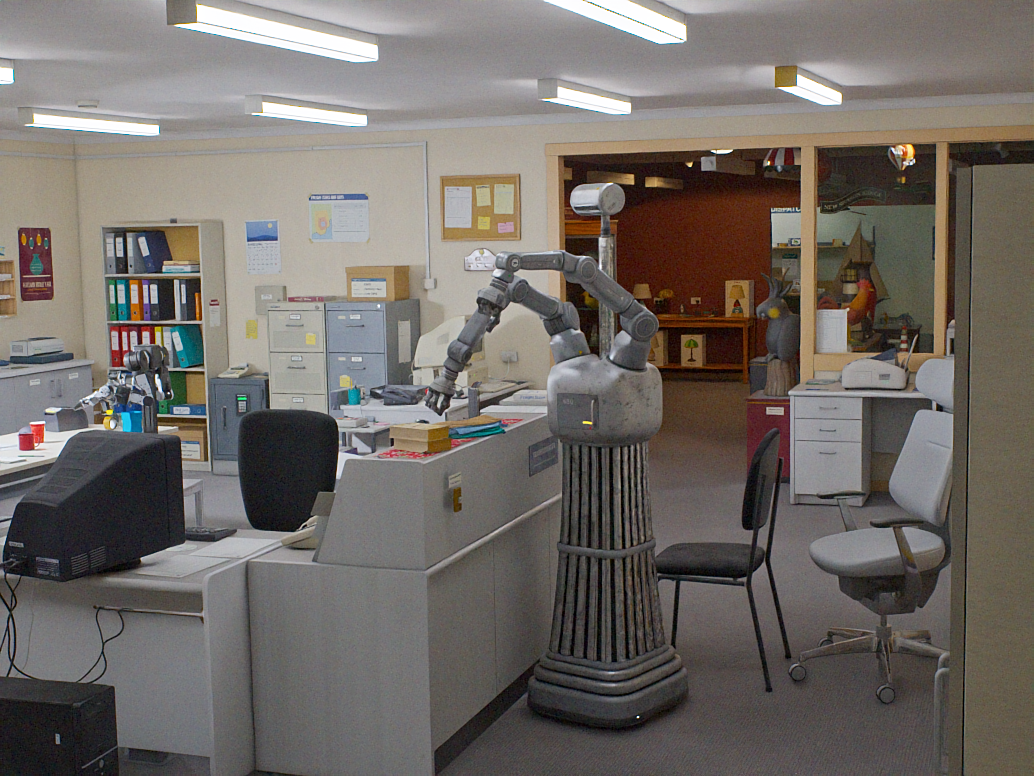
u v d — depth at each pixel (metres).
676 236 17.379
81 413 8.315
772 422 10.330
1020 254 1.841
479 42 6.327
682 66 7.443
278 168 11.229
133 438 4.979
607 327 5.429
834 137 9.814
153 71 7.213
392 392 9.408
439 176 10.781
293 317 10.615
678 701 5.544
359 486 4.766
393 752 4.817
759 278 17.110
